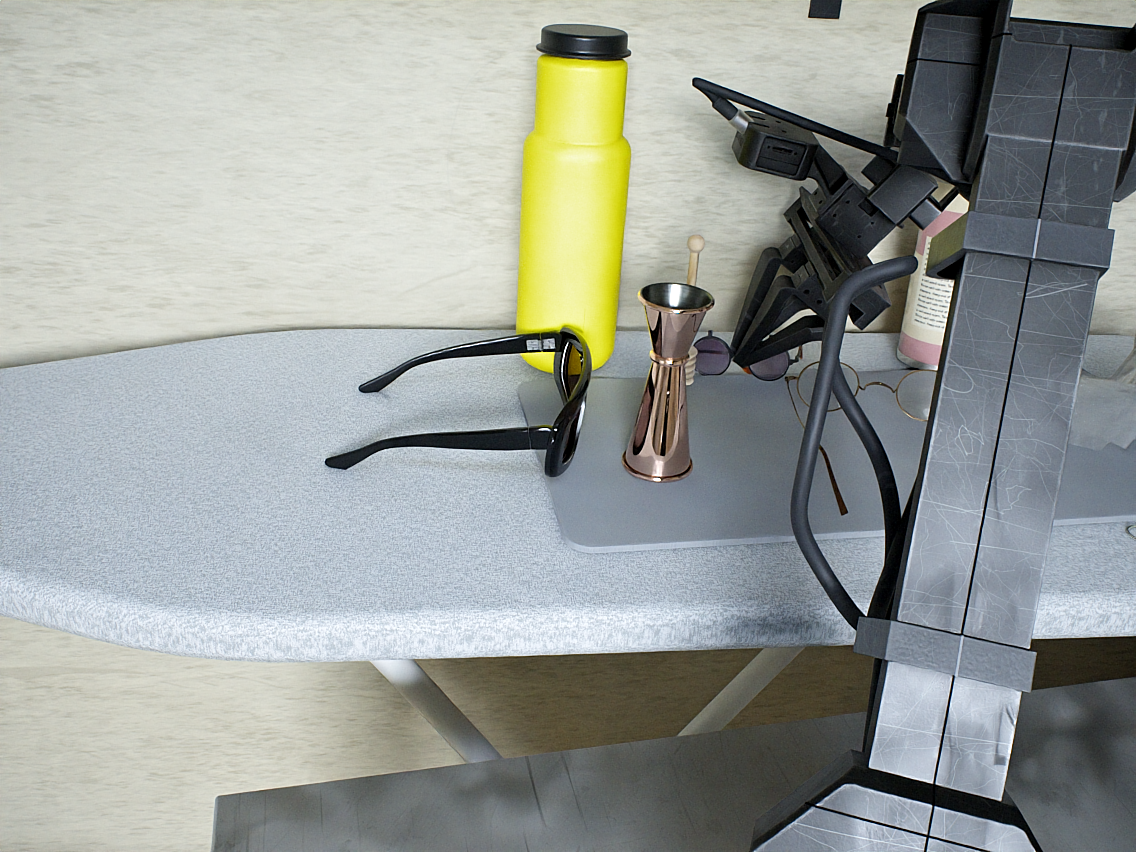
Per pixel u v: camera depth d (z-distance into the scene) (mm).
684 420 628
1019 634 323
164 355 759
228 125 776
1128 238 907
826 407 365
